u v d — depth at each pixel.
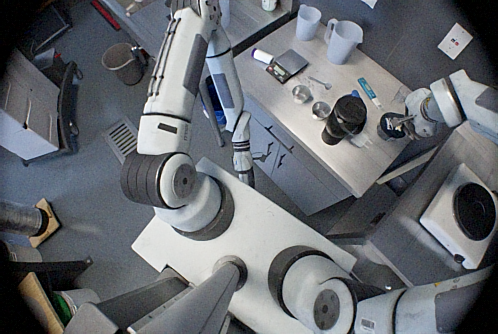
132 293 0.361
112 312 0.270
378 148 0.814
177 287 0.504
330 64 0.939
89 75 2.062
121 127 1.861
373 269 1.259
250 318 0.531
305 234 0.594
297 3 1.041
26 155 1.534
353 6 0.848
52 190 1.694
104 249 1.551
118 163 1.763
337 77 0.917
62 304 1.092
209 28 0.503
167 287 0.467
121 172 0.427
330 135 0.756
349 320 0.321
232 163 0.828
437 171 0.772
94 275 1.492
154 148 0.419
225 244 0.589
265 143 1.191
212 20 0.504
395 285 1.225
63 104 1.707
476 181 0.690
